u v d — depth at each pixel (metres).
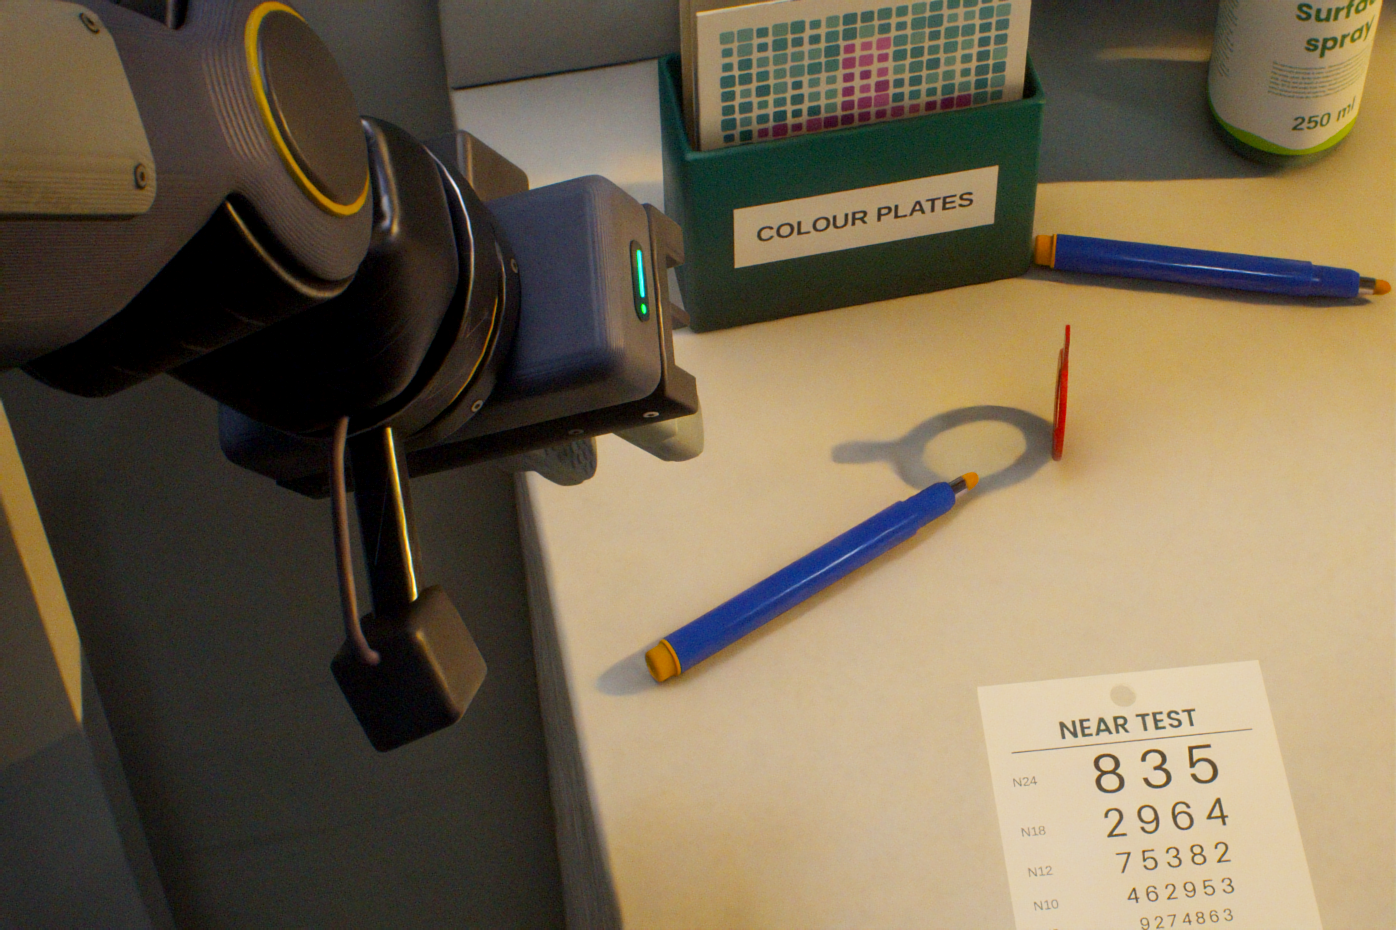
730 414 0.962
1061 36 1.090
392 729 0.581
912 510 0.925
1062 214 1.030
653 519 0.932
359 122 0.542
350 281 0.542
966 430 0.964
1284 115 1.024
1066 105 1.066
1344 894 0.858
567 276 0.619
